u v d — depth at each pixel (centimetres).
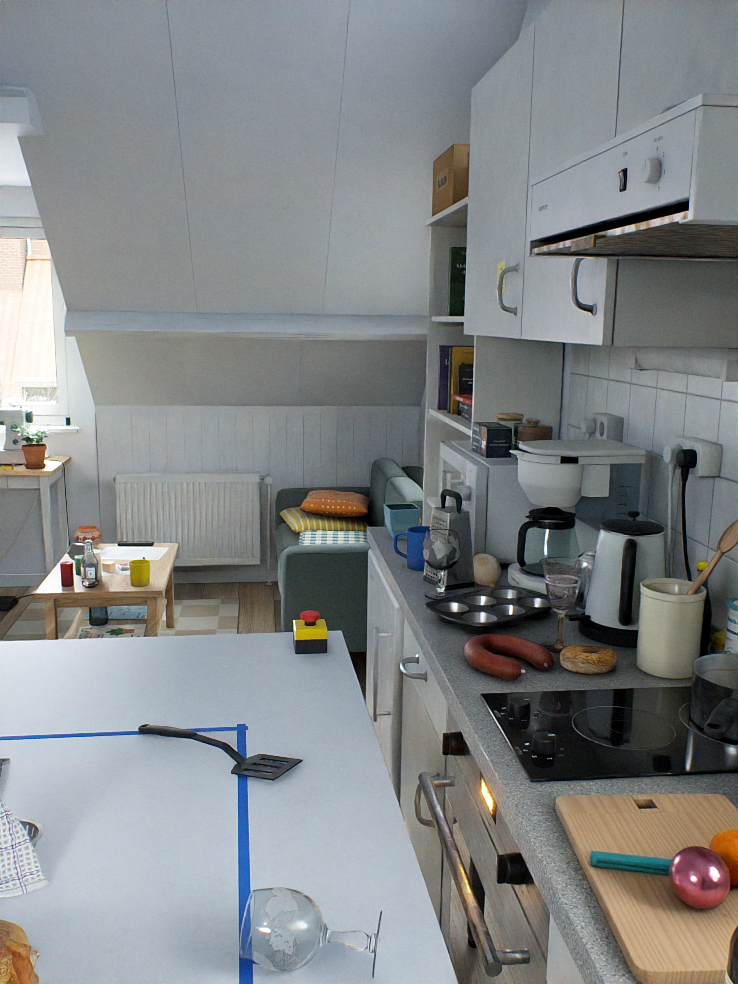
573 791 120.1
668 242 127.1
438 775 173.8
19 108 319.7
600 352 245.2
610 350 238.3
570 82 171.9
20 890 111.9
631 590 166.7
